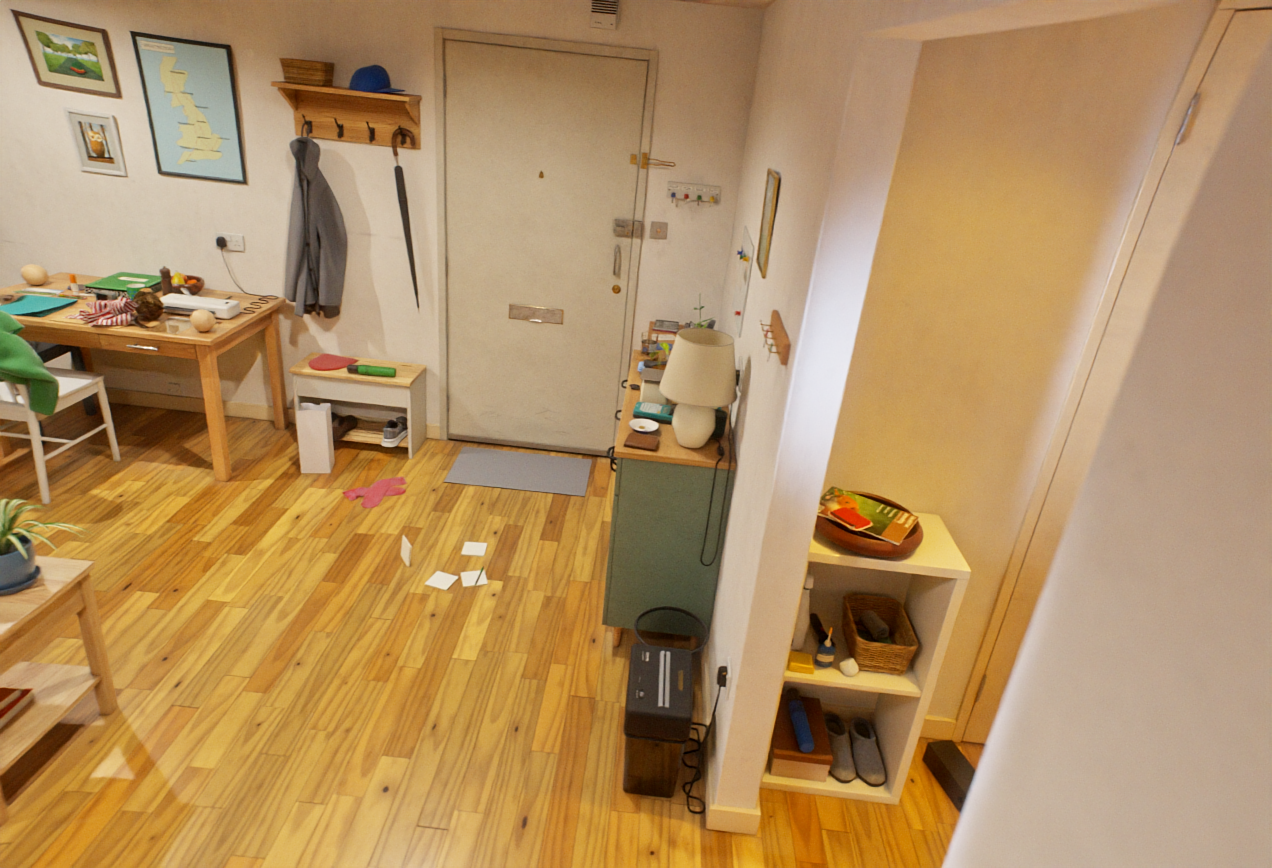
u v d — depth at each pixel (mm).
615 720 2767
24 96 3999
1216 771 441
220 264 4274
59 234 4264
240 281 4305
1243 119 478
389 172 4023
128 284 3912
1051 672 605
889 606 2636
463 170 3996
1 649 2149
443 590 3334
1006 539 2508
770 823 2450
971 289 2200
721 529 2825
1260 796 416
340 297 4209
